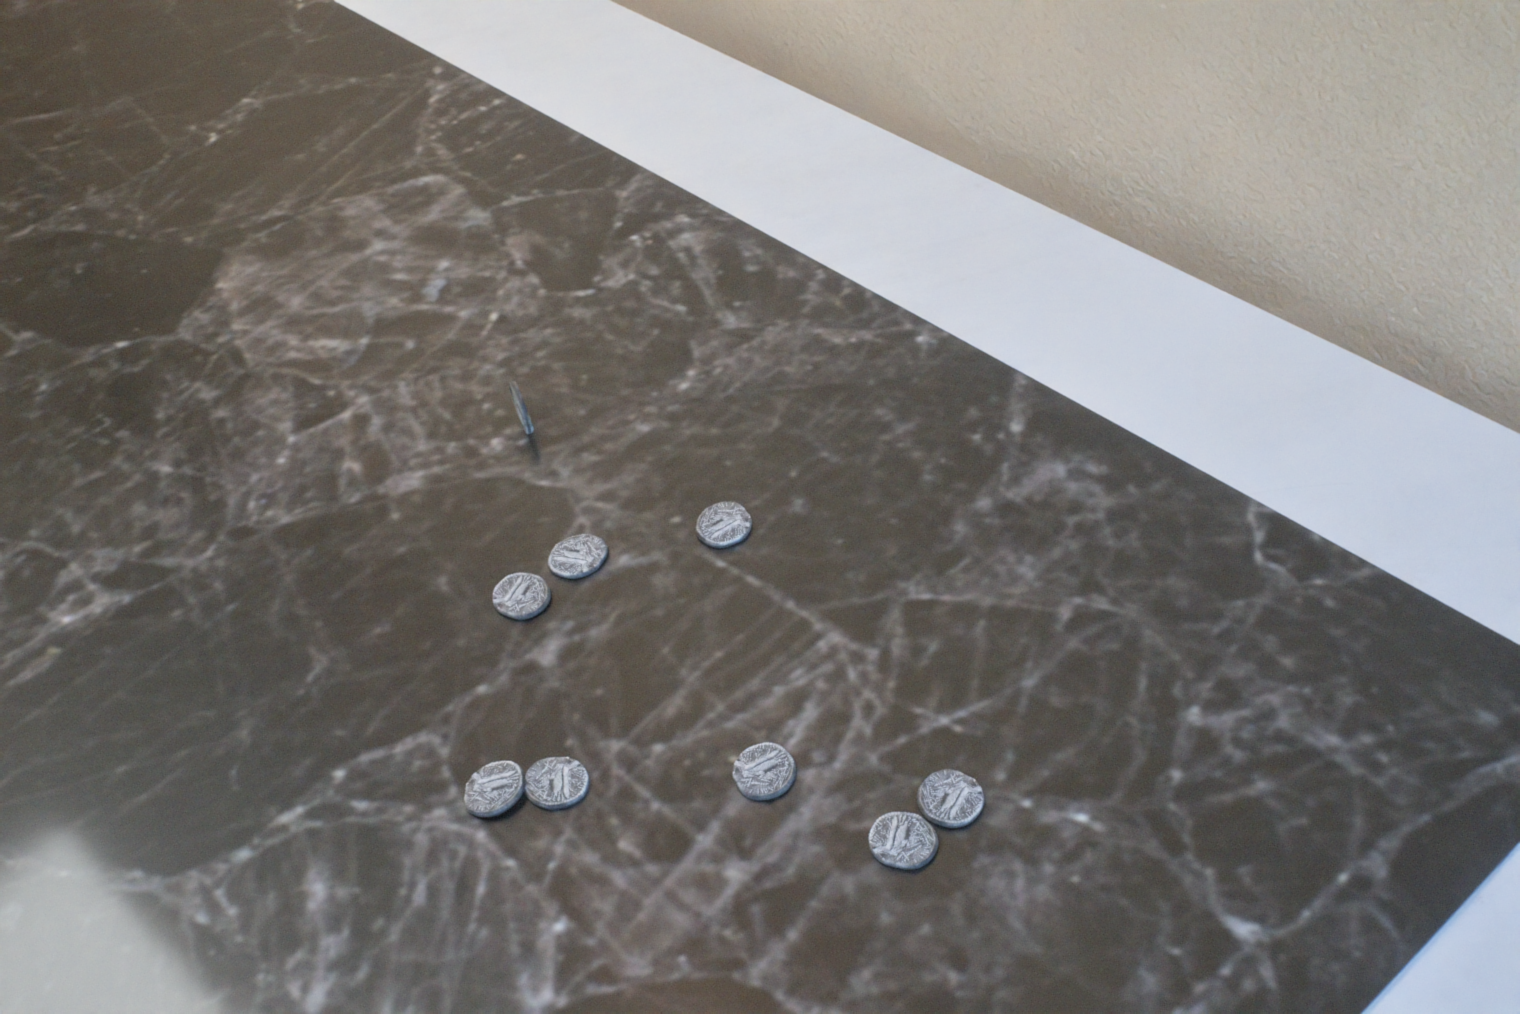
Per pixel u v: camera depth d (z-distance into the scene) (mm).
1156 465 870
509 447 931
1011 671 796
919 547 852
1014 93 1049
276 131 1159
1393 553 819
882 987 699
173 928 754
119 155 1161
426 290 1028
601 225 1050
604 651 831
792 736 786
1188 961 691
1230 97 933
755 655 819
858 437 907
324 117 1163
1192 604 810
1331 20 862
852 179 1057
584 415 941
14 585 904
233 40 1243
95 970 744
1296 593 807
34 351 1032
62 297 1064
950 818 743
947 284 983
